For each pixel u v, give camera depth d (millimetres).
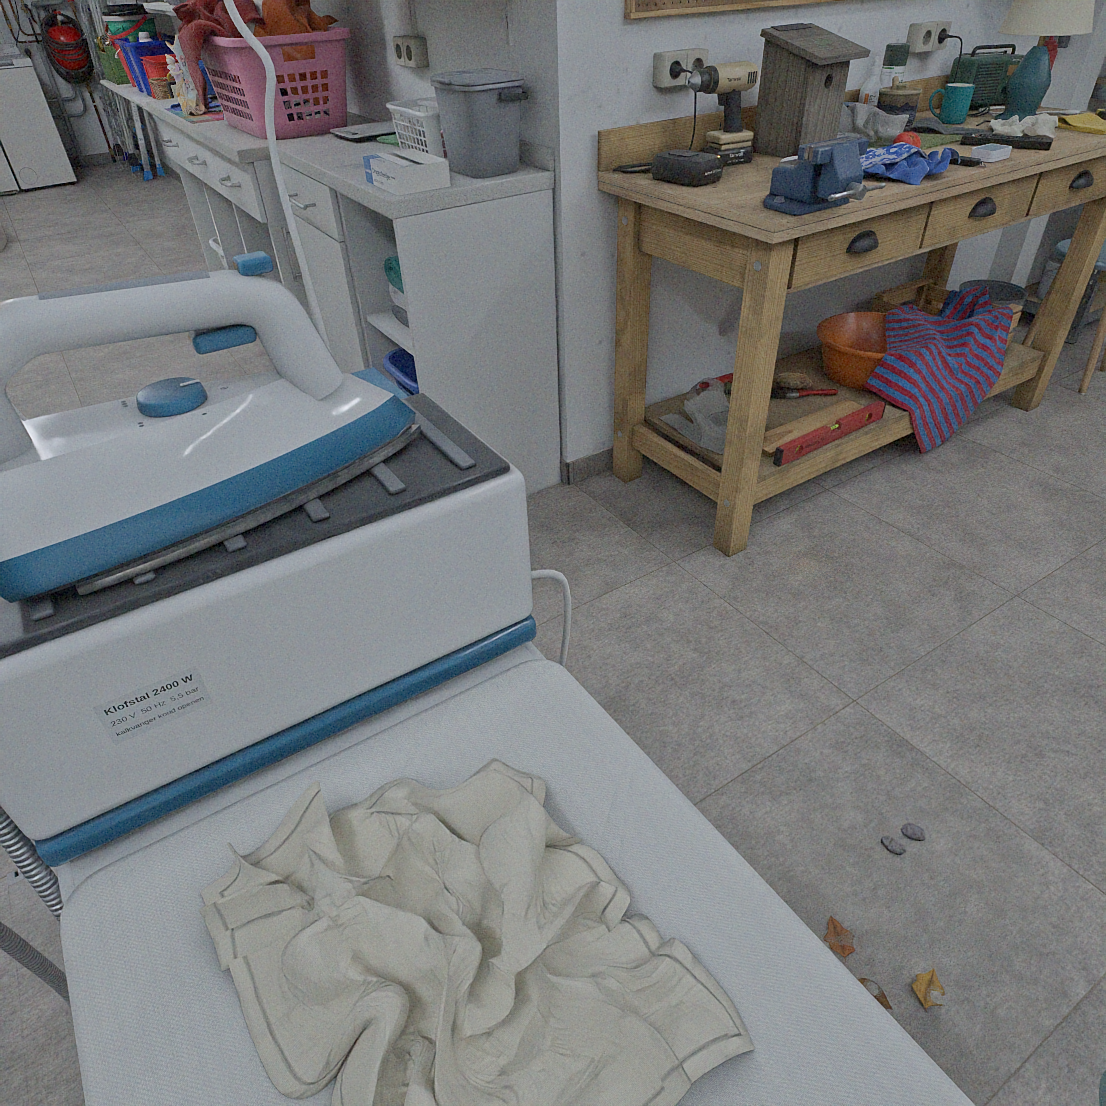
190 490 453
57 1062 1202
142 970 446
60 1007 1266
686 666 1821
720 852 492
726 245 1751
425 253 1832
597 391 2327
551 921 442
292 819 501
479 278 1943
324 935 418
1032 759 1584
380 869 481
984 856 1421
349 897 430
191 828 519
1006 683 1747
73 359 3382
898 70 2207
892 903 1356
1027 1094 1128
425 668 602
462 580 570
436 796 487
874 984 1253
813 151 1481
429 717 588
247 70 2278
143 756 493
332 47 2344
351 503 512
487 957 439
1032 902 1351
